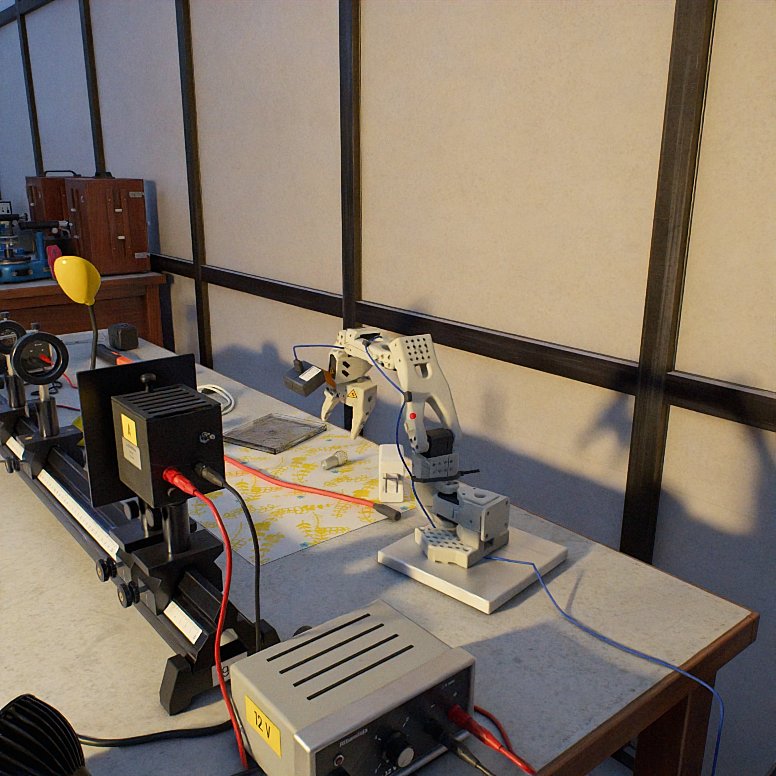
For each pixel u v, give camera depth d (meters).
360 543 0.948
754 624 0.799
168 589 0.709
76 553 0.922
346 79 2.086
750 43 1.281
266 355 2.765
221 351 3.043
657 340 1.490
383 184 2.085
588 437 1.697
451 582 0.832
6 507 1.043
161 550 0.722
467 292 1.909
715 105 1.346
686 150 1.375
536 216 1.698
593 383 1.629
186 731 0.627
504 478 1.927
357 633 0.637
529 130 1.670
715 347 1.427
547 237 1.685
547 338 1.736
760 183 1.310
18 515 1.020
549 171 1.648
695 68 1.335
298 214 2.436
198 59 2.759
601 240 1.578
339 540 0.956
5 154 4.985
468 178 1.836
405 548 0.905
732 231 1.363
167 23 2.895
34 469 1.006
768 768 1.499
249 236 2.704
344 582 0.860
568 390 1.717
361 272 2.230
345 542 0.951
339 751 0.532
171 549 0.715
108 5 3.288
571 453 1.743
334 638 0.630
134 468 0.678
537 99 1.639
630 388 1.559
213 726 0.632
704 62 1.333
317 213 2.353
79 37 3.613
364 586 0.852
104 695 0.677
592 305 1.625
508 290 1.802
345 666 0.595
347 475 1.150
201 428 0.669
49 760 0.516
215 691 0.683
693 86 1.344
